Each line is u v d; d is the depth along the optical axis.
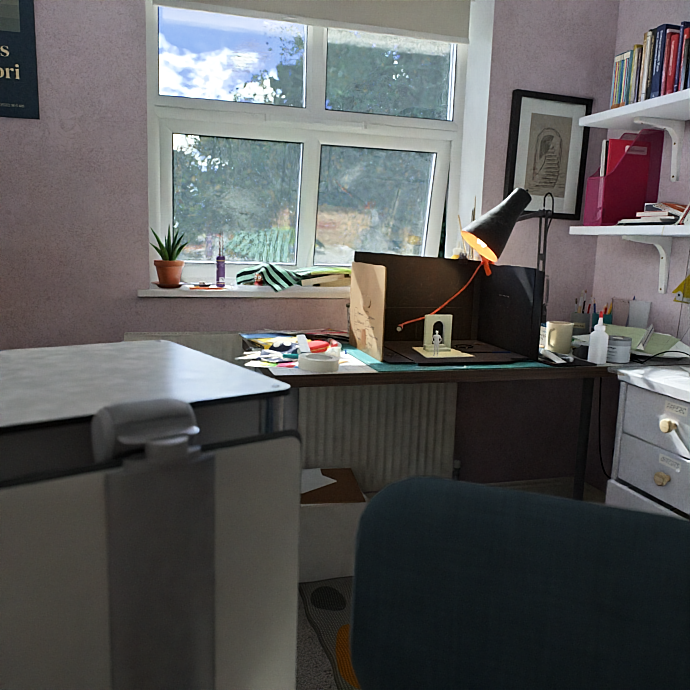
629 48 2.463
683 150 2.221
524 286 1.958
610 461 2.597
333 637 1.758
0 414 0.691
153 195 2.336
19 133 2.015
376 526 0.696
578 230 2.374
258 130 2.431
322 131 2.495
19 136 2.017
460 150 2.634
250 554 0.750
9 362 0.959
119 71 2.065
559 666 0.630
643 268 2.409
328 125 2.459
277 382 0.885
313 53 2.411
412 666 0.685
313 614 1.862
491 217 1.962
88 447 0.721
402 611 0.685
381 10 2.407
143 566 0.654
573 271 2.646
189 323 2.252
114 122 2.085
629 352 1.948
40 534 0.605
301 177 2.544
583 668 0.622
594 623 0.615
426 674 0.680
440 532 0.665
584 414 2.559
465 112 2.601
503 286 2.076
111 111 2.077
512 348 2.028
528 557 0.634
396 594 0.687
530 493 0.655
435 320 1.993
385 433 2.431
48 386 0.820
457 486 0.675
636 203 2.367
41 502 0.601
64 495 0.613
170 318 2.232
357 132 2.516
